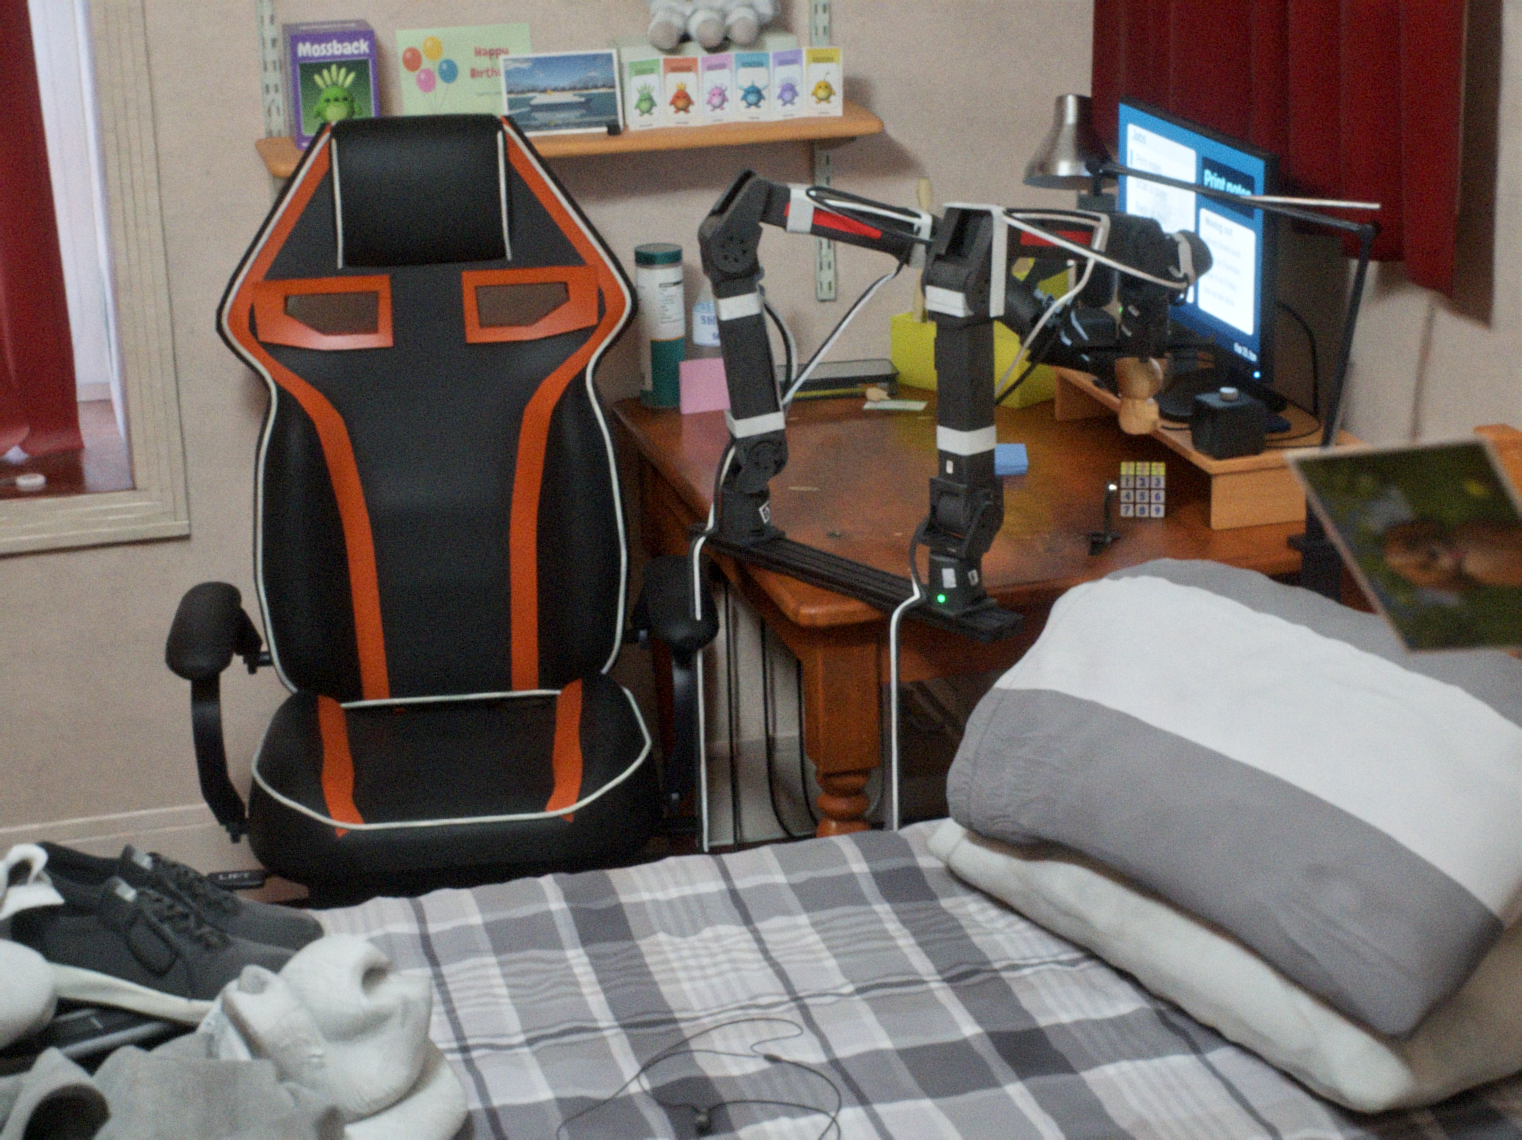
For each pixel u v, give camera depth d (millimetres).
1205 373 4115
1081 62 4561
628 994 3051
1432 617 1475
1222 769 2875
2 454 4518
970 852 3216
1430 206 3539
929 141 4533
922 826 3393
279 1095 2563
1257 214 3736
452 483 4054
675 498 4308
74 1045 2725
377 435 4044
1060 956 3119
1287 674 2898
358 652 4071
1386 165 3667
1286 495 3790
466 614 4076
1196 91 4101
